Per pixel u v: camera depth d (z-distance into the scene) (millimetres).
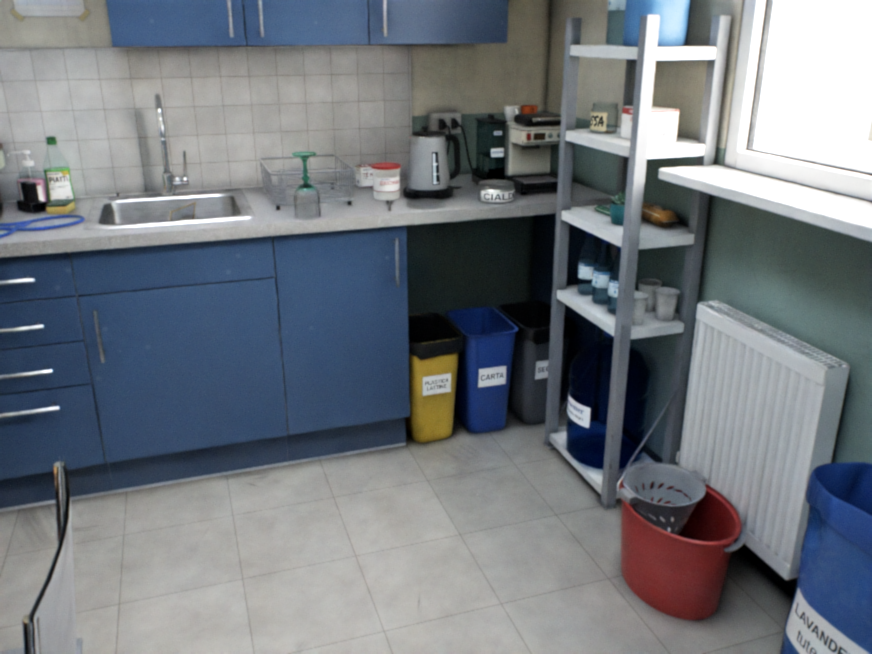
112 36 2373
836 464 1703
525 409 3091
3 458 2443
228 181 2933
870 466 1695
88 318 2383
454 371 2905
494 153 2862
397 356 2756
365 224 2517
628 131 2331
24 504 2579
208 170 2897
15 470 2467
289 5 2499
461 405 3094
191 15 2421
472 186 2976
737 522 2062
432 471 2787
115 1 2345
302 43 2549
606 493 2549
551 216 3231
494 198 2674
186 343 2504
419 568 2286
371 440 2912
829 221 1650
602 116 2431
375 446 2925
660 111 2234
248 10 2466
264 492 2664
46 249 2244
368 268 2613
